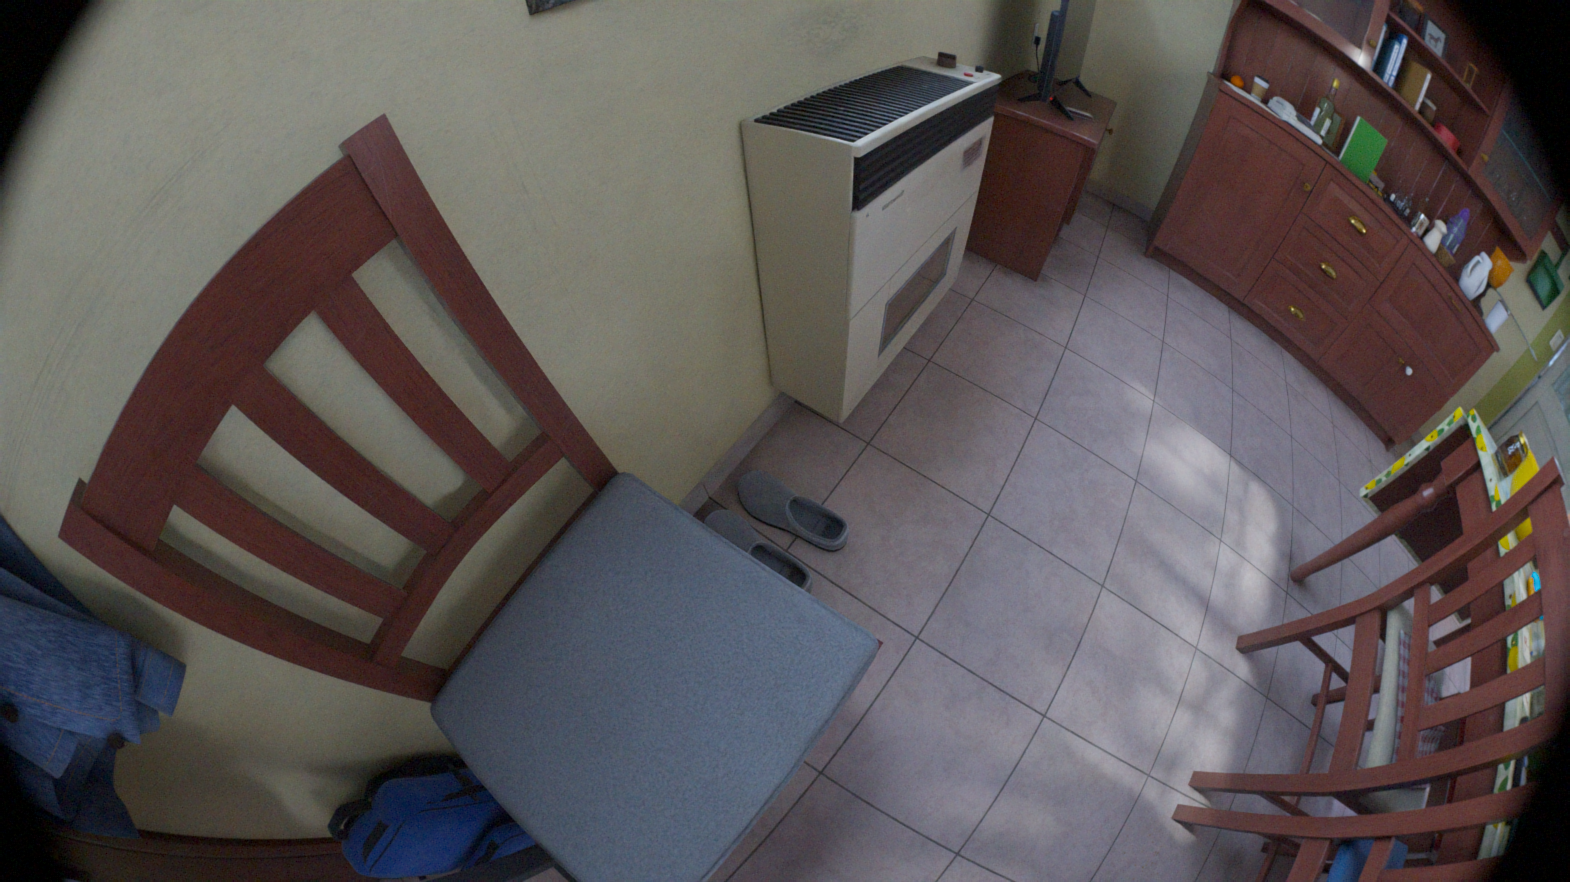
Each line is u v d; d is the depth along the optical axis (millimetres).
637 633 462
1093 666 798
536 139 344
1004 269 1425
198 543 201
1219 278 1266
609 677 441
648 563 500
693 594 481
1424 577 242
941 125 605
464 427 389
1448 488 260
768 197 618
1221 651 750
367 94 191
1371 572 711
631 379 664
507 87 286
